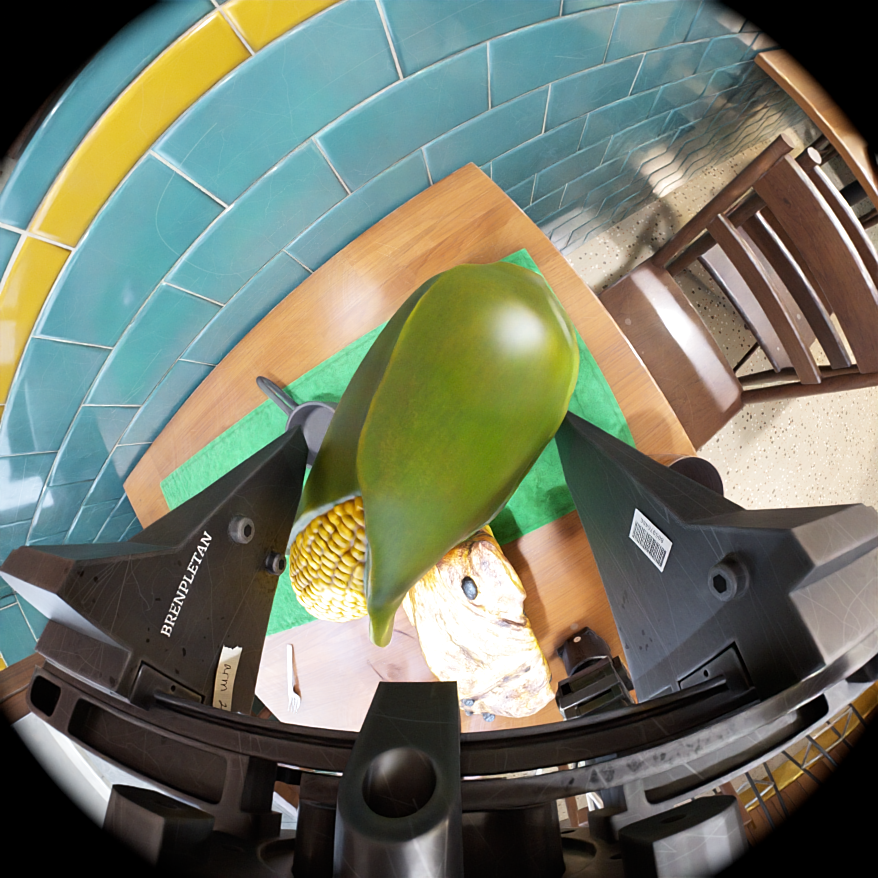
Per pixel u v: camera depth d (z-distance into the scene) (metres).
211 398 0.443
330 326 0.412
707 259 0.589
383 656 0.428
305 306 0.415
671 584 0.053
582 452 0.085
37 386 0.212
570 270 0.369
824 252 0.260
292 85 0.171
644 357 0.628
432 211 0.386
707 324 1.004
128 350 0.292
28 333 0.168
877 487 0.875
